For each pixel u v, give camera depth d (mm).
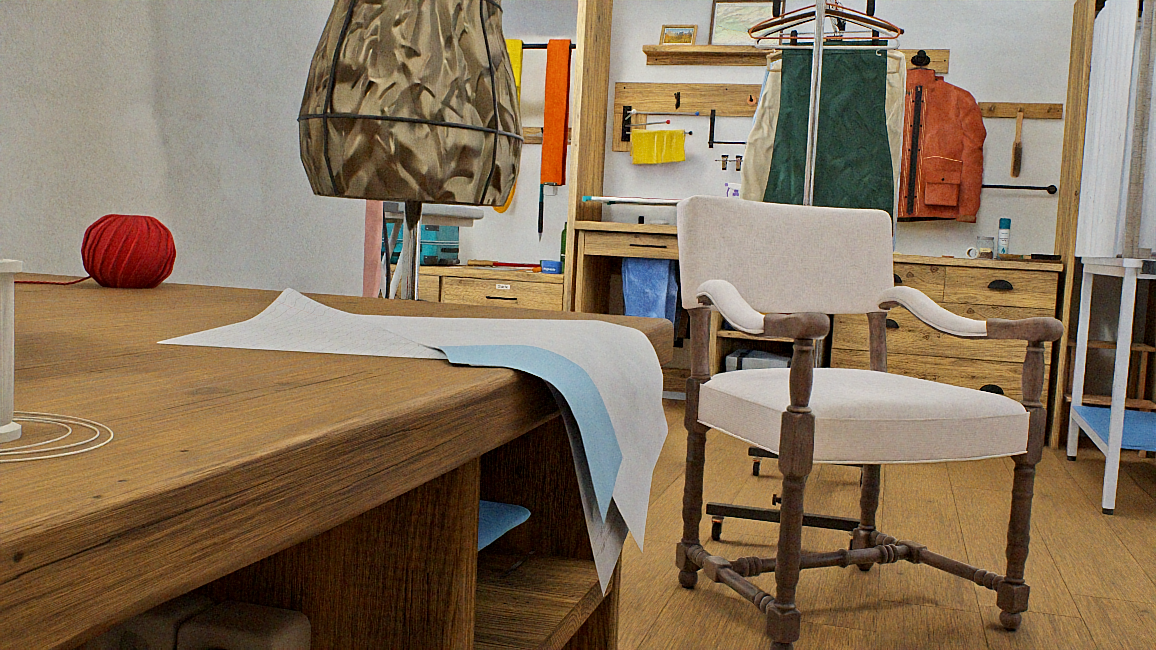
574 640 1003
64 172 1276
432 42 1298
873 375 2501
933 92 5022
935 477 4004
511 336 722
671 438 4524
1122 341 3497
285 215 1750
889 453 2152
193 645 621
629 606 2445
